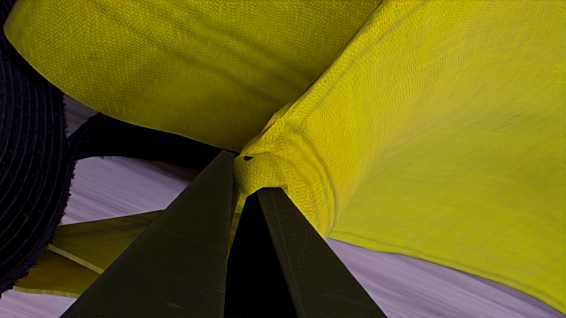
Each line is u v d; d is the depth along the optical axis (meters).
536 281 0.307
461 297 0.317
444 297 0.317
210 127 0.230
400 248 0.301
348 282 0.148
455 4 0.194
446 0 0.191
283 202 0.158
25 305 0.315
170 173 0.288
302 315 0.139
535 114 0.245
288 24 0.214
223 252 0.145
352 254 0.306
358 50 0.181
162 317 0.130
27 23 0.211
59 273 0.244
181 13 0.207
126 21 0.207
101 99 0.215
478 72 0.218
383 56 0.187
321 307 0.142
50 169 0.209
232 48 0.215
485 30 0.206
